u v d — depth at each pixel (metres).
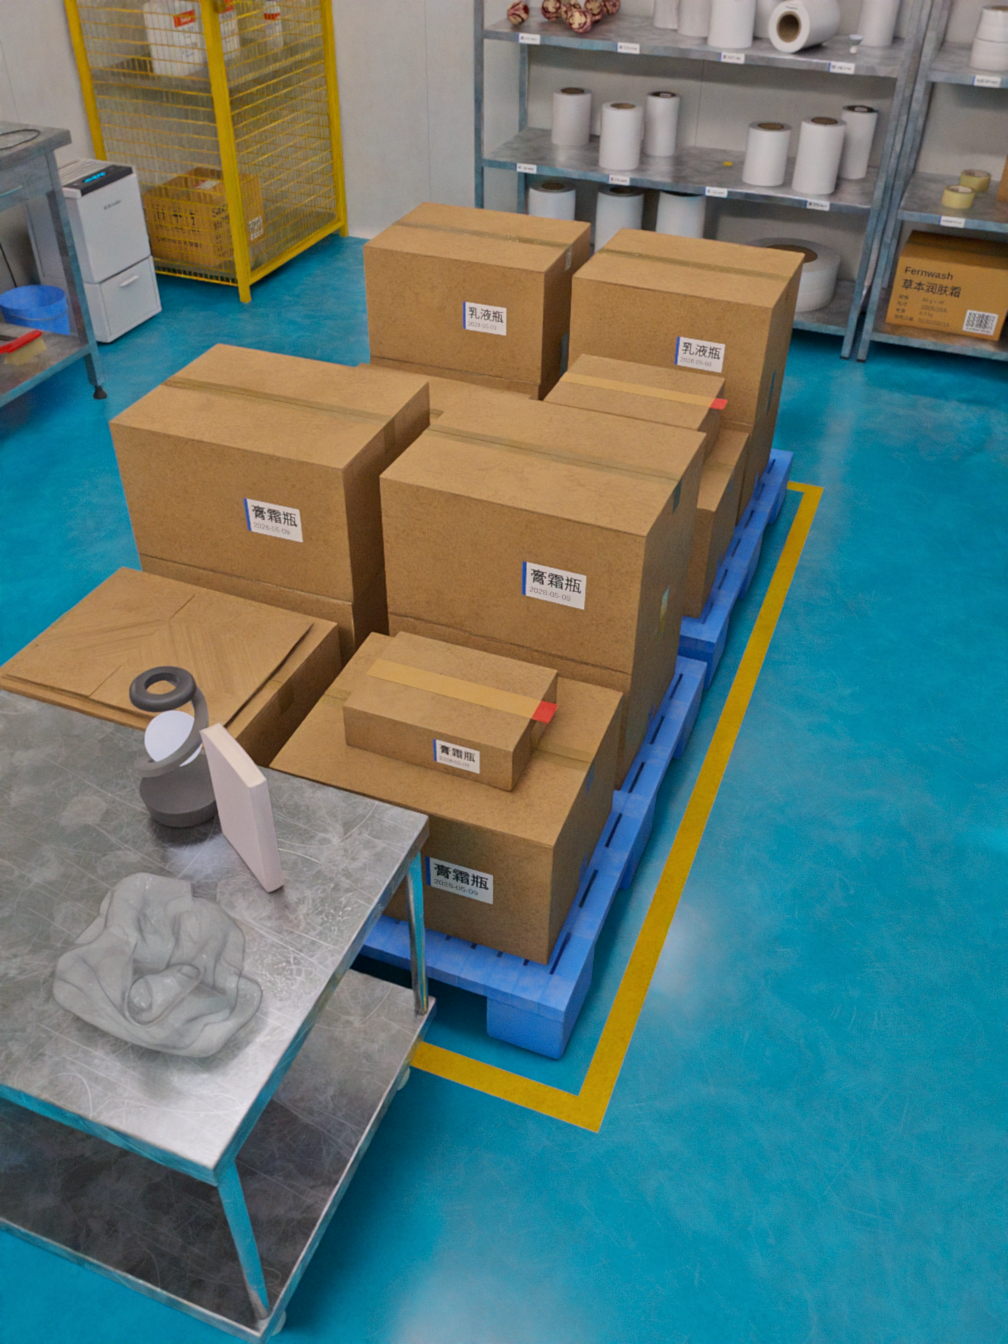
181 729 1.521
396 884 1.546
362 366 3.146
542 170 4.303
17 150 3.310
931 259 4.092
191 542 2.344
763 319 2.747
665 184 4.171
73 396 3.986
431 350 3.127
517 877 1.870
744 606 3.073
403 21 4.692
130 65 4.463
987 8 3.633
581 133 4.481
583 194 4.838
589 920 2.061
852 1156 1.882
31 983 1.383
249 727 2.013
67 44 4.290
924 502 3.507
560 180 4.589
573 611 2.090
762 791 2.533
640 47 3.936
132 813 1.603
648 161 4.355
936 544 3.323
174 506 2.301
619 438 2.203
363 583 2.309
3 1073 1.290
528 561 2.062
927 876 2.349
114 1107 1.260
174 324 4.481
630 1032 2.056
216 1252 1.553
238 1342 1.652
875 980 2.150
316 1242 1.590
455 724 1.877
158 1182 1.627
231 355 2.473
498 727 1.873
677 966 2.169
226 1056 1.311
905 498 3.524
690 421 2.568
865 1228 1.791
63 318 4.130
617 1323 1.679
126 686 2.058
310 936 1.443
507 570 2.093
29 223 4.099
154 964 1.407
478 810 1.852
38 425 3.817
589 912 2.075
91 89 4.369
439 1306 1.694
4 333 3.900
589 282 2.858
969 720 2.726
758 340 2.781
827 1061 2.017
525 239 3.068
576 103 4.405
